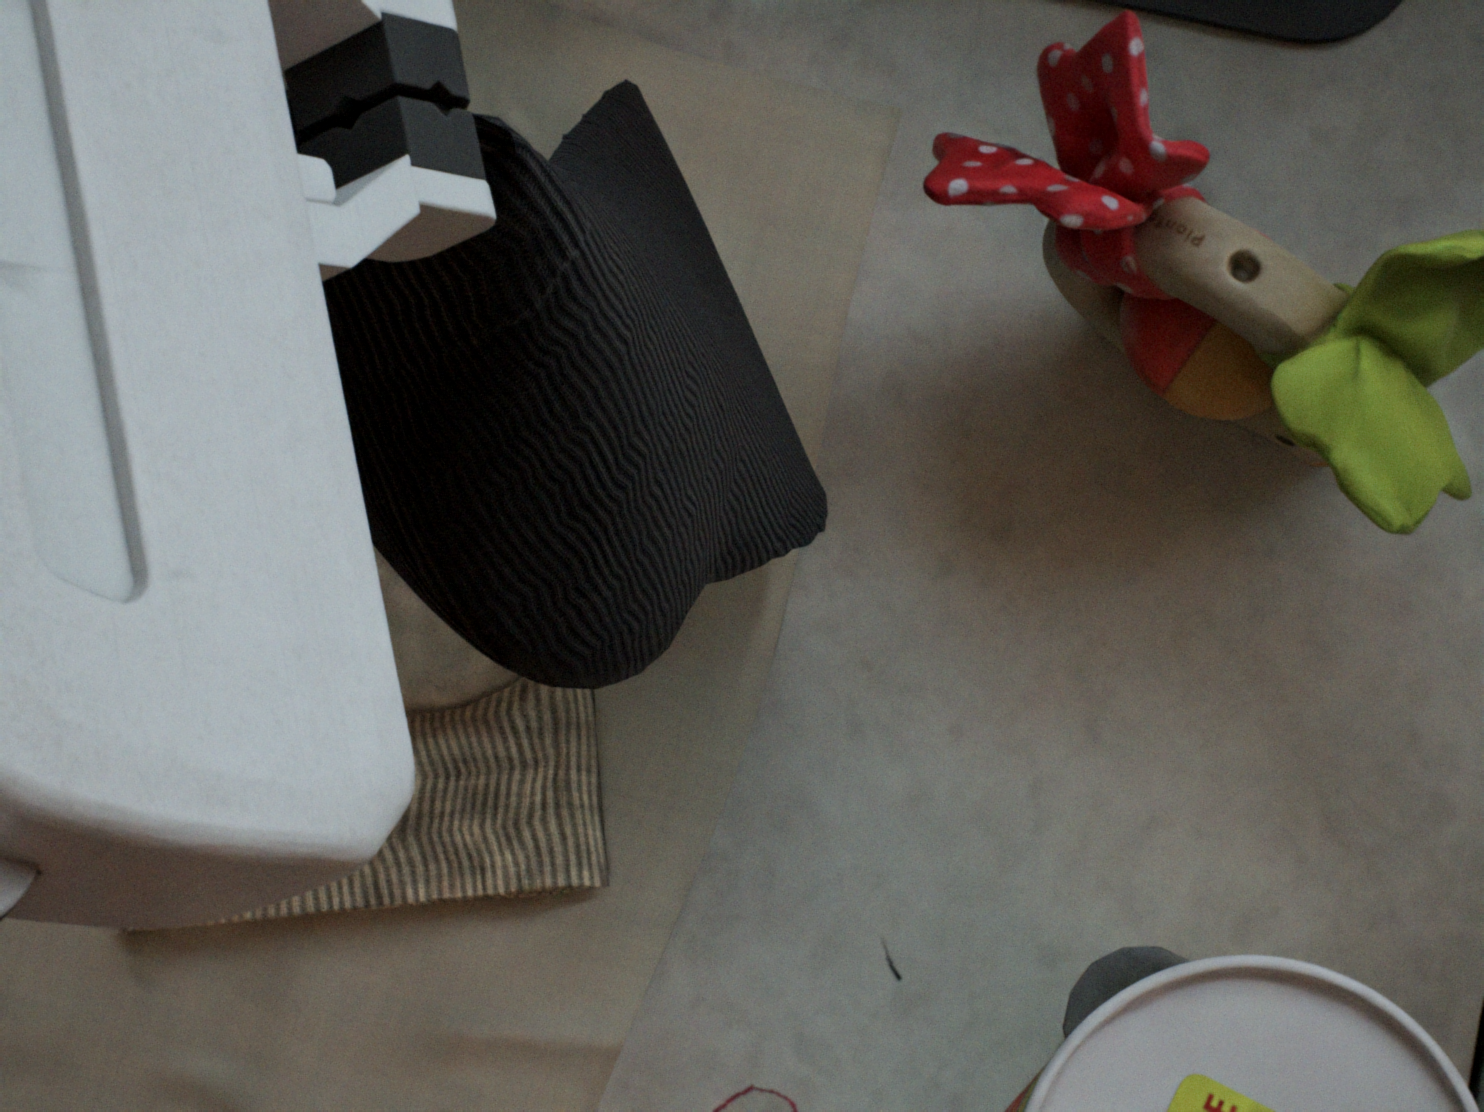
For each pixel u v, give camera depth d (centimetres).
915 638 70.5
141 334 41.1
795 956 69.2
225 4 43.8
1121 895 69.5
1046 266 69.1
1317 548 70.9
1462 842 69.7
